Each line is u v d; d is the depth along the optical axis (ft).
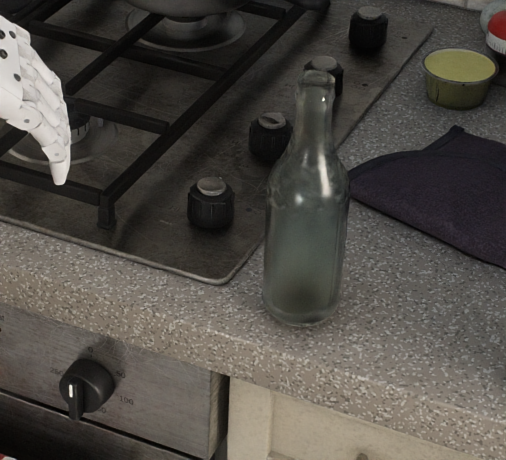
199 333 3.685
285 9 4.804
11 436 4.288
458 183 4.101
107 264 3.875
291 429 3.945
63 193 3.968
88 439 4.149
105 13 5.035
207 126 4.438
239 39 4.911
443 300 3.798
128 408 4.013
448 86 4.552
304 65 4.594
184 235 3.963
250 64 4.601
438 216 3.992
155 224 4.001
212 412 3.904
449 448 3.707
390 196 4.072
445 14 5.164
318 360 3.581
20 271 3.846
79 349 3.976
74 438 4.173
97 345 3.938
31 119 2.995
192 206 3.957
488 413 3.444
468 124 4.542
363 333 3.674
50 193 4.108
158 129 4.185
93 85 4.620
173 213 4.048
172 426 3.975
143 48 4.605
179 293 3.783
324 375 3.579
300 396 3.648
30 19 4.742
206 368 3.738
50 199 4.083
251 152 4.288
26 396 4.168
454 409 3.460
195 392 3.871
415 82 4.750
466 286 3.851
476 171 4.156
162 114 4.487
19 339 4.058
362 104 4.581
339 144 4.396
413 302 3.786
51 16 5.002
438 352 3.623
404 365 3.577
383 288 3.831
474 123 4.548
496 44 4.685
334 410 3.625
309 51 4.858
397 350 3.624
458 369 3.572
